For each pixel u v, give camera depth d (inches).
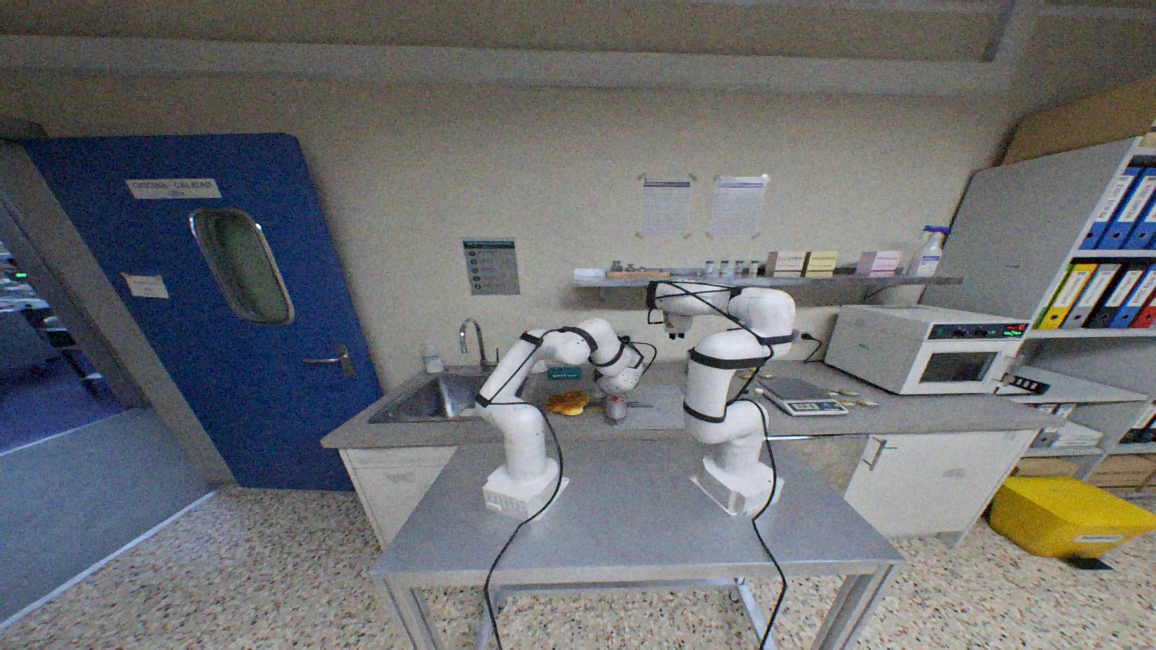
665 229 52.84
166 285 48.66
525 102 45.01
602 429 38.11
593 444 33.67
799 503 25.60
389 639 40.51
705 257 55.14
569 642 40.17
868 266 50.65
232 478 67.64
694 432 22.05
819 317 60.85
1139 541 54.27
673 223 52.51
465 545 21.92
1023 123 46.82
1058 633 41.06
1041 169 43.47
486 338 59.32
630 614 43.30
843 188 51.66
